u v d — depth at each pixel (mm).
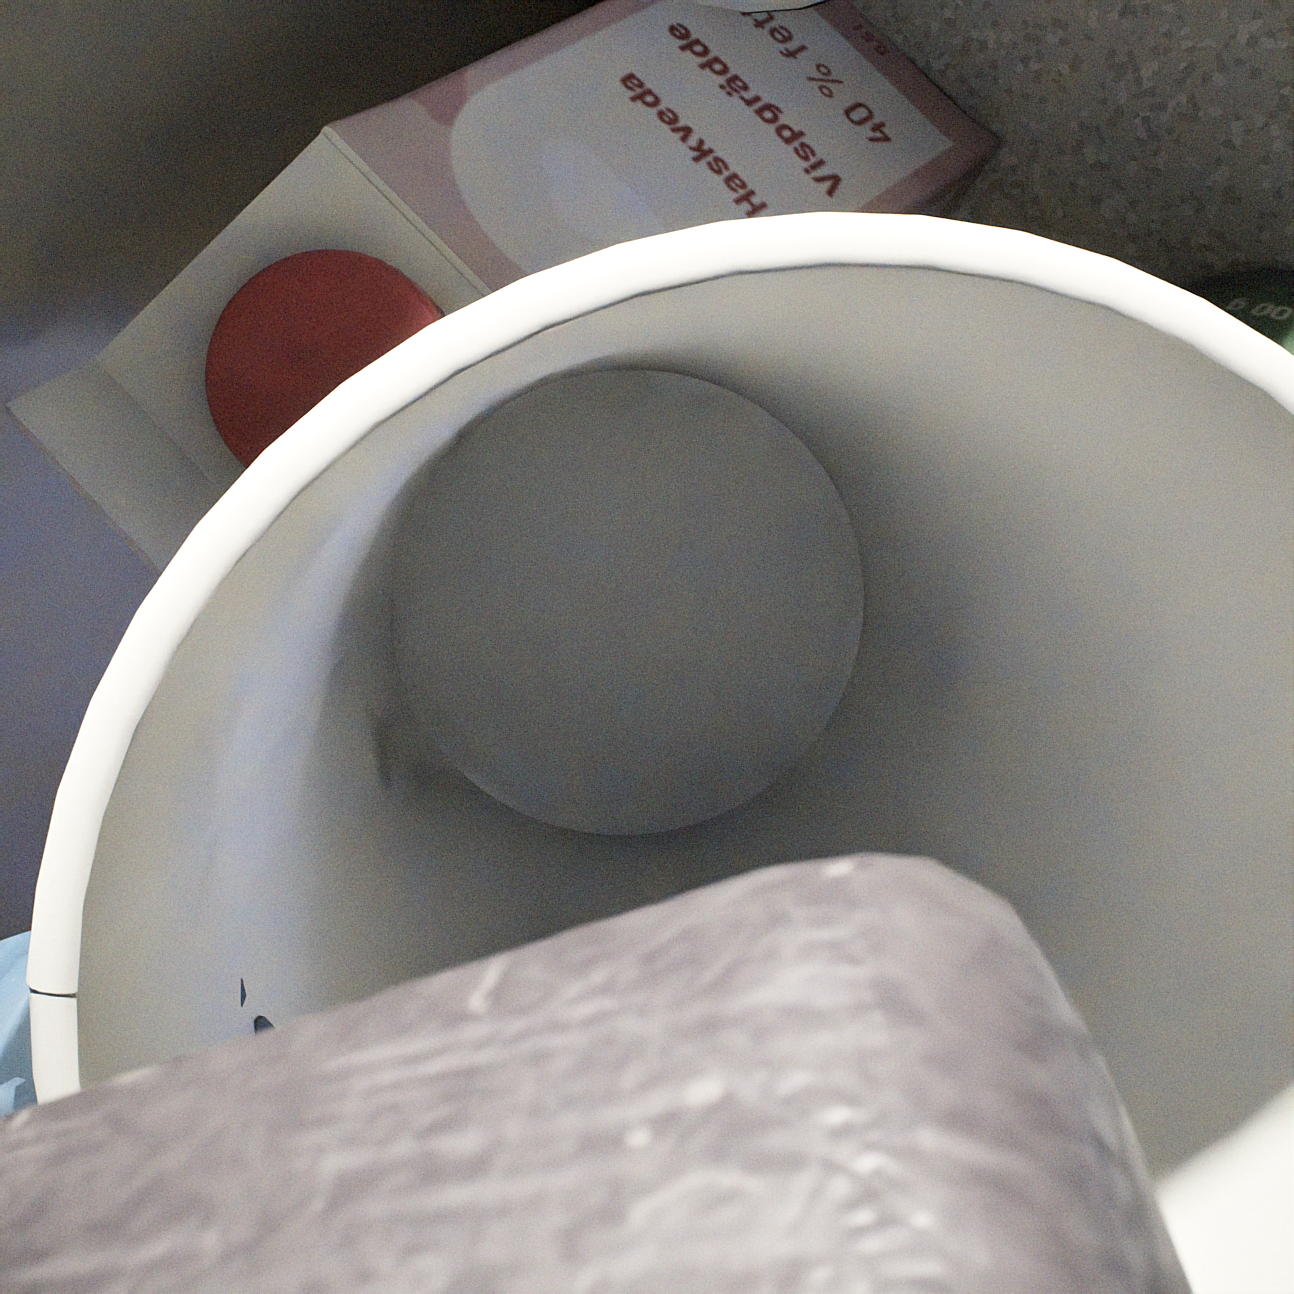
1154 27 255
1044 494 129
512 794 191
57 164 255
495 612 186
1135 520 117
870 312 100
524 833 186
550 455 184
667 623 189
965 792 159
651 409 184
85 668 371
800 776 190
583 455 184
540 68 246
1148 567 120
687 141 250
